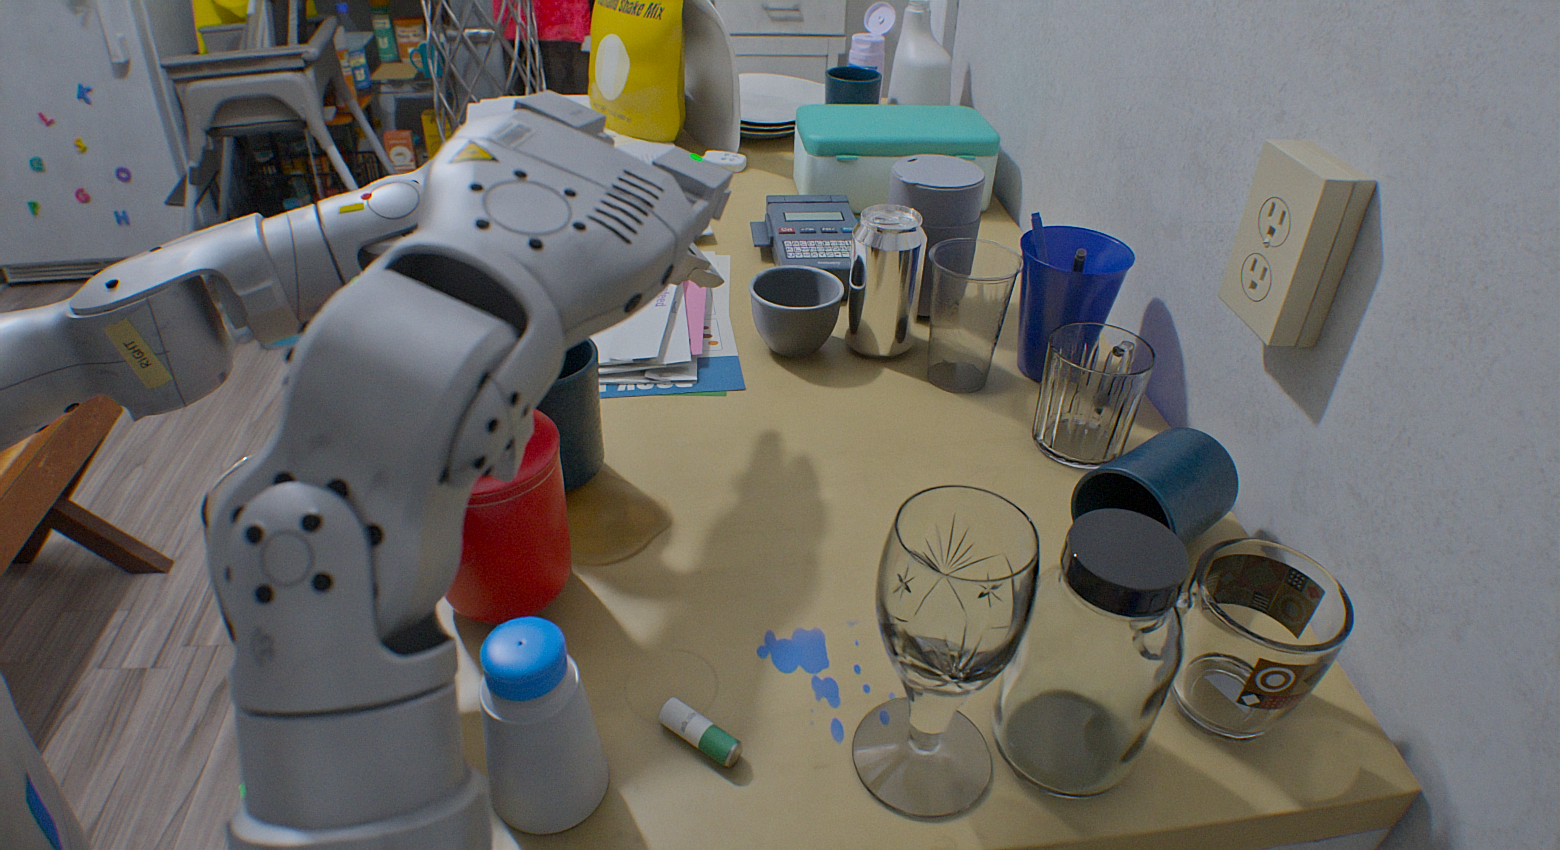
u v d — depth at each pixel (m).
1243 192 0.660
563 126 0.319
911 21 1.227
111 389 0.435
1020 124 1.097
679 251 0.317
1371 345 0.535
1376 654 0.536
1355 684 0.555
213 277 0.445
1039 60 1.029
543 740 0.421
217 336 0.456
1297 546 0.614
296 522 0.219
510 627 0.423
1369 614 0.543
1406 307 0.505
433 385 0.222
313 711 0.218
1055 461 0.724
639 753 0.497
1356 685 0.554
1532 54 0.403
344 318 0.224
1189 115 0.727
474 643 0.554
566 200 0.289
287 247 0.453
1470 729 0.460
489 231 0.270
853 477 0.698
